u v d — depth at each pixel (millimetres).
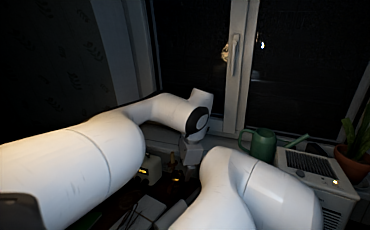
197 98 462
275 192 264
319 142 716
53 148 170
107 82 661
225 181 241
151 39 692
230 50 612
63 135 186
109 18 618
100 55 623
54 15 601
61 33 621
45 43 650
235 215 188
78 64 657
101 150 194
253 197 270
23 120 824
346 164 549
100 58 627
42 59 679
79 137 189
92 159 183
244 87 675
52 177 157
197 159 538
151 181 651
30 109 791
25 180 148
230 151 341
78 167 172
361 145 559
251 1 562
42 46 657
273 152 602
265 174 288
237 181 271
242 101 699
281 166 448
